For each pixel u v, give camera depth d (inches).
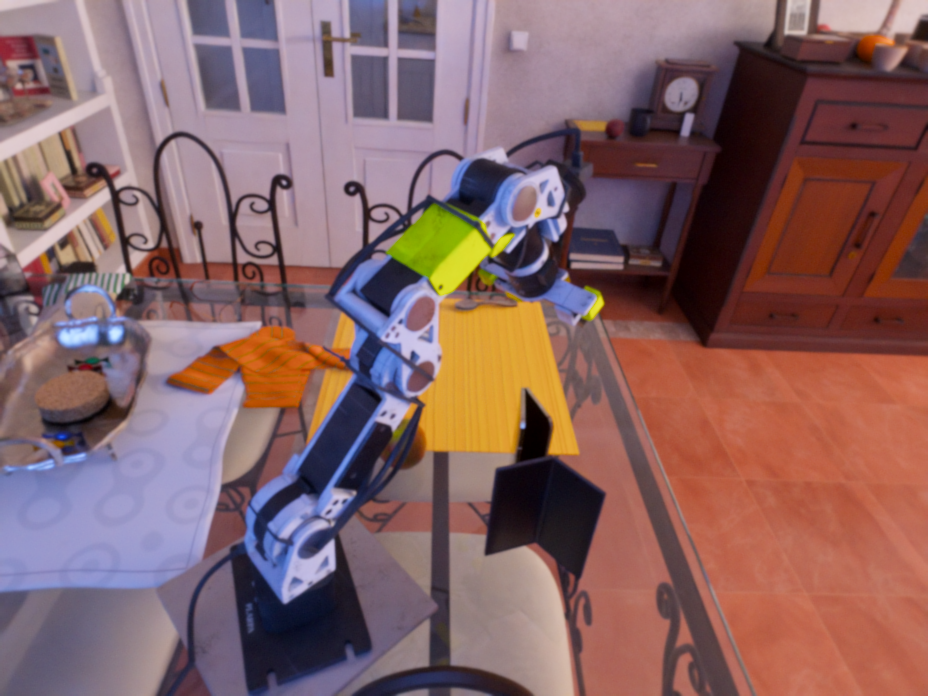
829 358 99.01
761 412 86.20
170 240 54.53
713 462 77.14
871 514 71.60
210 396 37.84
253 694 23.13
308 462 23.92
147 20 89.63
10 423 33.13
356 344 23.10
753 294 94.06
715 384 91.09
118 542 28.76
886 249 90.34
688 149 89.51
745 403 87.70
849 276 92.73
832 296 94.71
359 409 23.42
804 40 76.01
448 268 21.54
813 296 94.54
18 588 26.55
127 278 47.87
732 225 93.11
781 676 54.85
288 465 24.30
